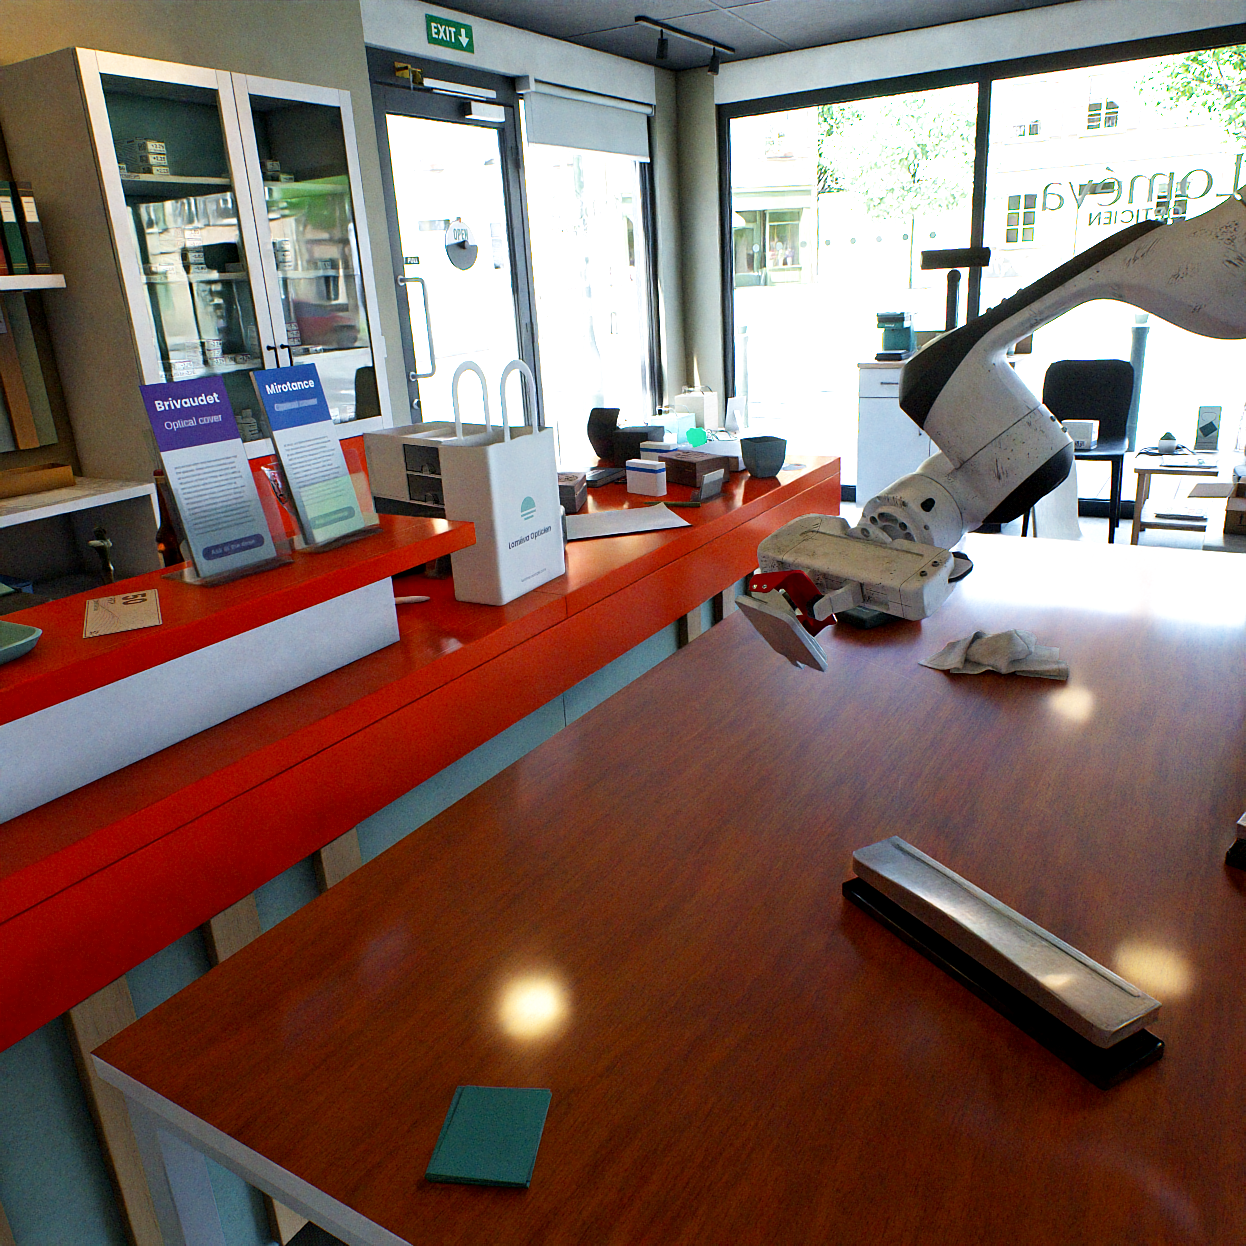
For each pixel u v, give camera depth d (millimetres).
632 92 5510
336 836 1241
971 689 1302
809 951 823
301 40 3643
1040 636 1468
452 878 955
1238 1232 568
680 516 2087
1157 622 1494
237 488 1140
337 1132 673
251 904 1143
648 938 851
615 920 877
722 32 4977
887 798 1050
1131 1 4655
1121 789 1040
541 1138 659
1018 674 1337
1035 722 1200
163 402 1078
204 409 1115
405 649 1410
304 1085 715
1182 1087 668
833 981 787
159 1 3174
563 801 1084
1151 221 836
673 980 799
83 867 960
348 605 1353
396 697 1303
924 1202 598
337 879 1254
